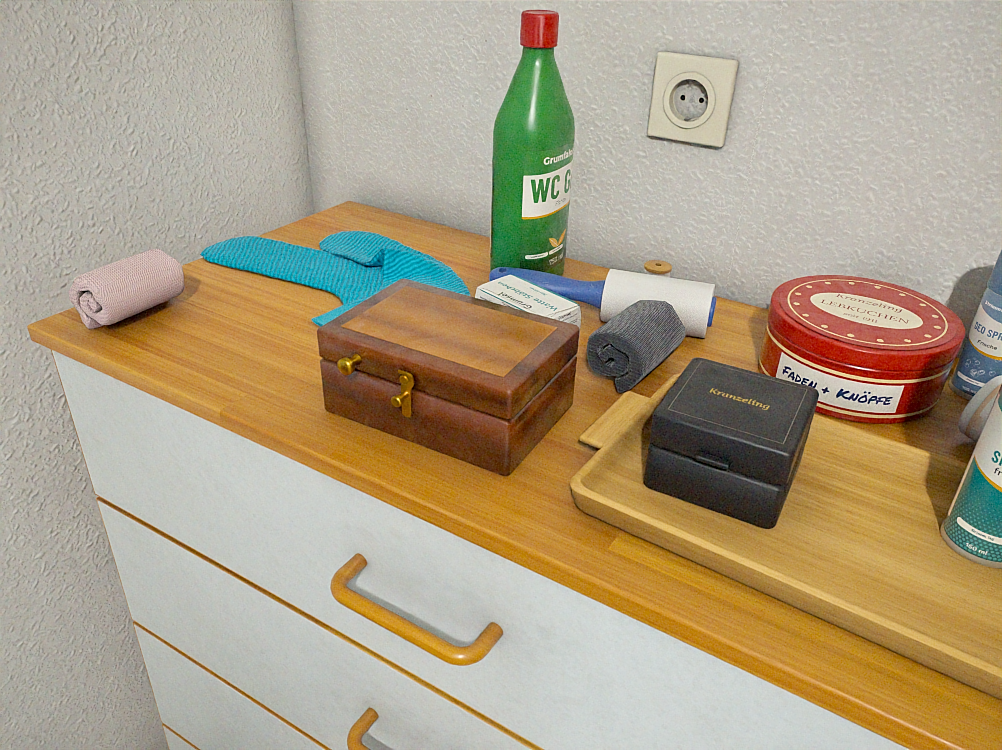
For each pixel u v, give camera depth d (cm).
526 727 61.9
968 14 65.1
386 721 73.4
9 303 81.5
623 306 75.9
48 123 79.6
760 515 52.6
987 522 49.7
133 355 71.0
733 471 52.5
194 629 87.6
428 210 103.1
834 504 55.6
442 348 58.6
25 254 81.4
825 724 45.8
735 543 51.9
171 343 73.1
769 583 47.6
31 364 85.4
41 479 90.5
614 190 87.9
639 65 80.6
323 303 81.0
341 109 103.6
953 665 43.1
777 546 51.8
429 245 95.0
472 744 67.2
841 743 45.8
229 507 71.9
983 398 59.8
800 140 75.6
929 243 73.6
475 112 93.1
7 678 94.8
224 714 93.3
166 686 99.4
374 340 59.4
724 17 74.6
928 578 49.8
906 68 68.8
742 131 78.1
